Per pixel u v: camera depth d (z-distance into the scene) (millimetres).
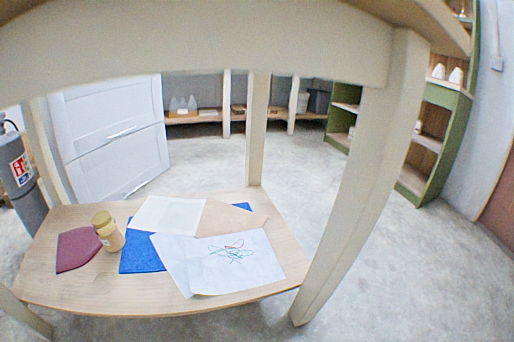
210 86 2399
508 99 554
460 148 1050
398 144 242
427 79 923
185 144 1915
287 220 1063
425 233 919
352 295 650
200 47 141
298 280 521
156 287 459
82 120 749
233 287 494
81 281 400
